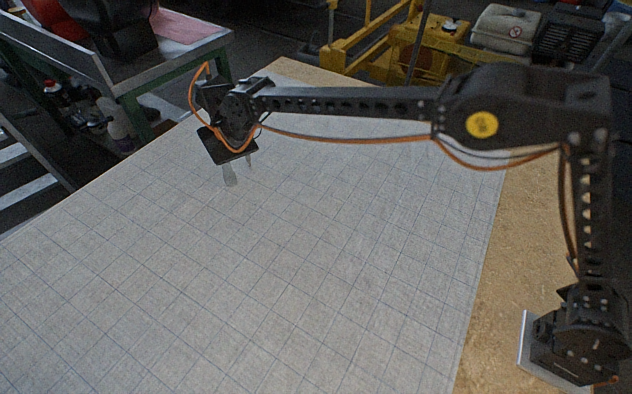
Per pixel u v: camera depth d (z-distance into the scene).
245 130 0.585
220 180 0.838
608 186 0.311
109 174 0.841
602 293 0.402
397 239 0.727
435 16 2.054
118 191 0.802
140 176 0.840
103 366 0.536
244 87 0.519
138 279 0.644
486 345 0.578
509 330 0.597
